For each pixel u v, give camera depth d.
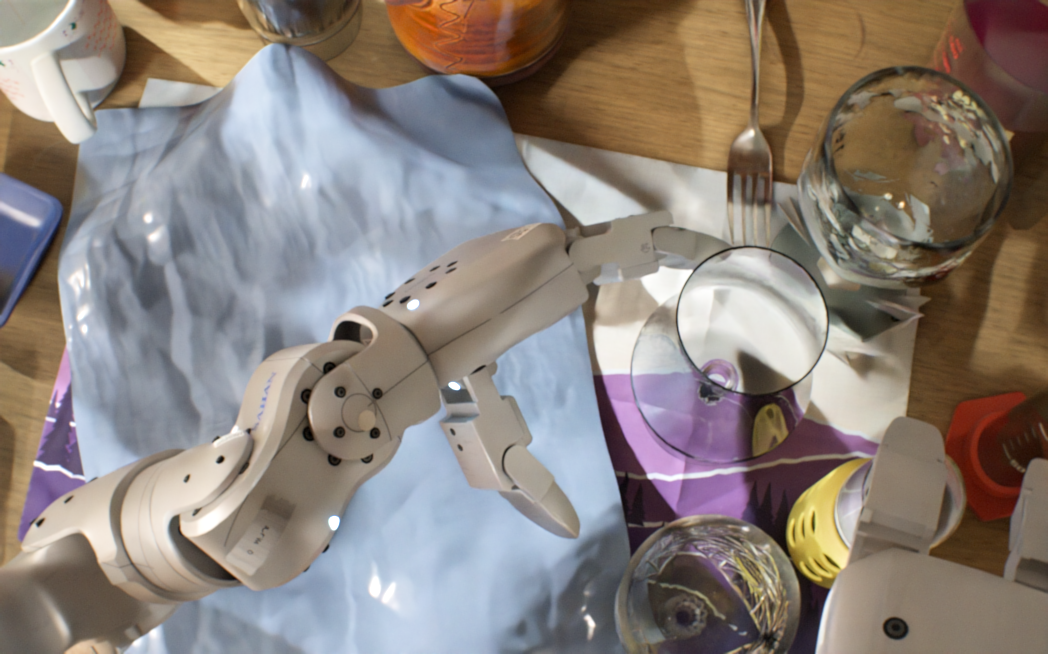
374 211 0.671
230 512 0.469
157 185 0.679
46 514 0.572
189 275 0.689
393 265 0.688
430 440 0.649
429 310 0.524
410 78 0.730
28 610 0.545
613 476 0.639
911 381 0.683
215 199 0.679
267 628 0.642
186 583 0.518
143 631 0.569
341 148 0.667
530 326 0.534
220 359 0.683
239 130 0.671
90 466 0.667
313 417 0.491
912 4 0.742
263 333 0.686
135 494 0.524
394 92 0.725
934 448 0.462
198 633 0.639
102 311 0.683
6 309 0.675
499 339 0.529
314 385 0.496
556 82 0.728
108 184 0.708
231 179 0.677
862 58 0.732
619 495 0.628
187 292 0.689
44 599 0.555
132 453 0.667
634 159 0.715
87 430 0.671
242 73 0.690
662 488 0.668
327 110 0.671
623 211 0.707
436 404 0.522
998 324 0.691
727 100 0.725
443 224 0.669
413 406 0.512
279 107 0.670
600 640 0.622
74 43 0.661
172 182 0.676
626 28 0.737
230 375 0.679
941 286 0.696
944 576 0.389
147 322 0.686
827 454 0.672
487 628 0.615
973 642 0.371
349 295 0.692
